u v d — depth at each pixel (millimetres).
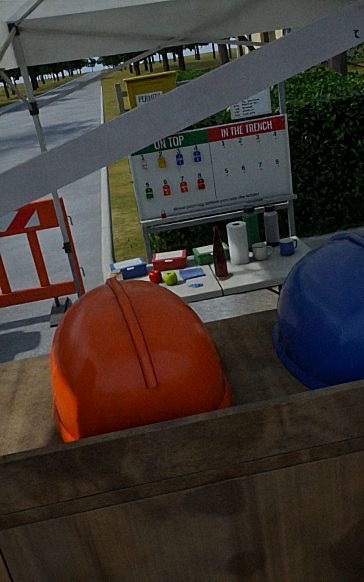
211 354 634
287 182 4548
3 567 570
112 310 614
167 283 3080
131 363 578
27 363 829
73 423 610
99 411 580
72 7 2928
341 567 638
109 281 671
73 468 535
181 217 4423
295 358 687
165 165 4336
